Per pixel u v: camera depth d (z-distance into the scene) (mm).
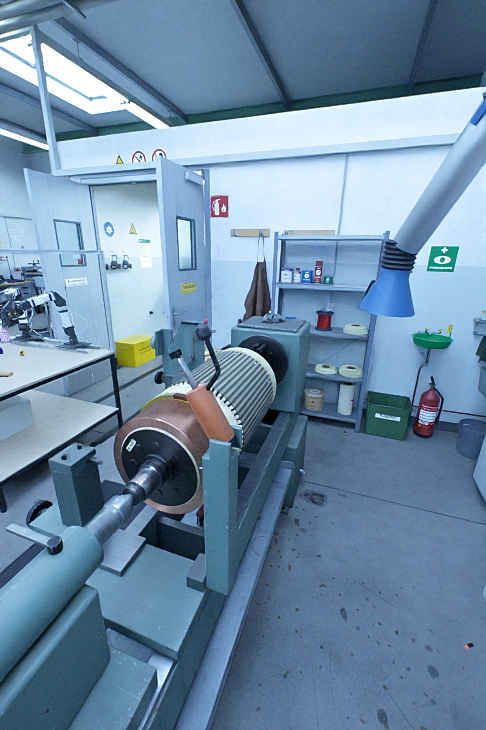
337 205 2763
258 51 4172
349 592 1565
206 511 778
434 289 2709
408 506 2115
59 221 3229
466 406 2905
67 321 2660
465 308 2675
